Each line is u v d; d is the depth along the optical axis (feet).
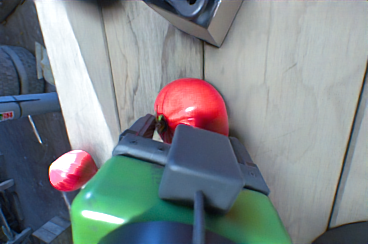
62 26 0.848
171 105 0.450
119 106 0.839
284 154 0.590
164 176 0.186
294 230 0.651
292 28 0.487
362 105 0.476
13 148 7.368
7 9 4.664
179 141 0.219
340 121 0.502
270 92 0.555
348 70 0.464
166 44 0.653
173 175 0.180
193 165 0.181
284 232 0.207
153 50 0.682
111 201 0.184
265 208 0.235
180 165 0.177
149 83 0.733
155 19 0.644
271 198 0.653
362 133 0.489
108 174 0.216
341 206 0.563
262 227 0.204
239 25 0.538
